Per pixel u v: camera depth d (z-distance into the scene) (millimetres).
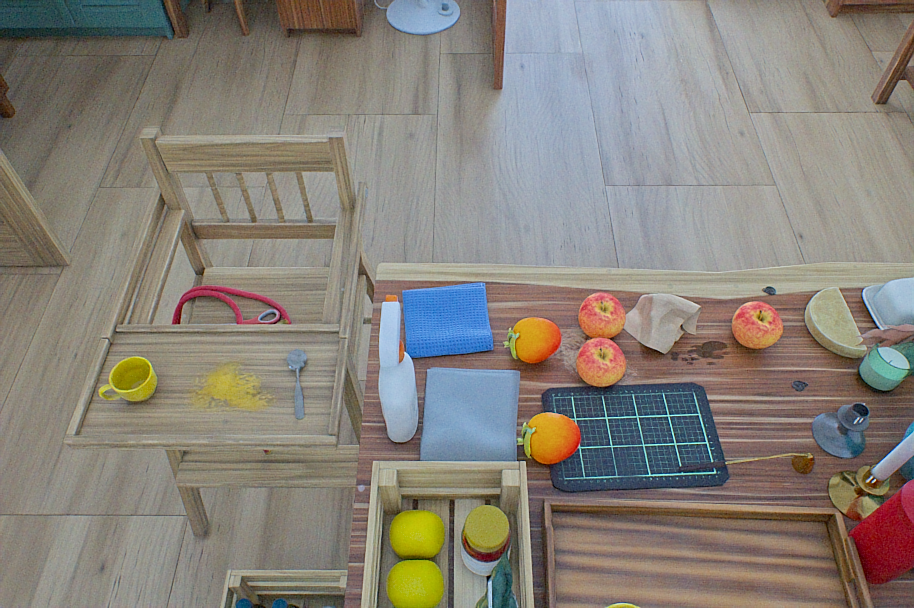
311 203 2515
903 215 2450
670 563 1013
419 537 973
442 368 1217
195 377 1230
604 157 2642
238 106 2844
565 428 1069
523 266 1354
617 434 1139
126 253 2385
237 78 2954
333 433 1146
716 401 1177
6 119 2811
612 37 3100
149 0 2958
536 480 1098
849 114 2773
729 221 2442
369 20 3199
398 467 984
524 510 946
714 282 1326
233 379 1226
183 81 2946
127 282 1332
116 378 1181
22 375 2103
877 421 1152
